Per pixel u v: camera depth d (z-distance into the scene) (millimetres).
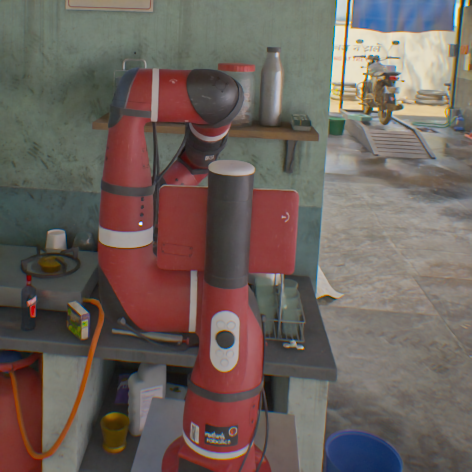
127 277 1095
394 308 3556
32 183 2079
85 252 1929
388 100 8553
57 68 2014
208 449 1038
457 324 3316
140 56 1975
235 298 1026
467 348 3065
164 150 2009
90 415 1751
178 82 1084
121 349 1516
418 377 2790
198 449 1048
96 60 1994
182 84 1083
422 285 3817
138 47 1972
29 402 1817
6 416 1770
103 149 2033
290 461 1146
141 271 1103
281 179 1976
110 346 1524
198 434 1045
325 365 1471
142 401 1760
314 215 1979
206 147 1256
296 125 1763
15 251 1917
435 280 3902
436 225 5033
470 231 4909
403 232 4827
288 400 1514
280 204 1057
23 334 1568
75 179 2059
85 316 1544
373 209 5430
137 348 1519
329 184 6265
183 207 1060
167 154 2009
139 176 1095
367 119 9166
